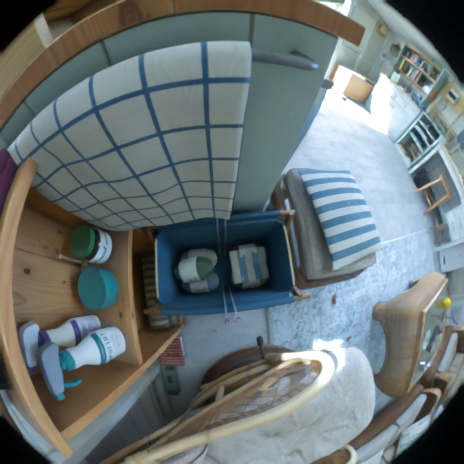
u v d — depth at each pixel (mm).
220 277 607
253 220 430
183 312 356
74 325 209
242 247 568
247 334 722
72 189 157
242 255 553
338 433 151
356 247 397
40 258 199
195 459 106
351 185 467
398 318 440
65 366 111
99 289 269
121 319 298
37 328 119
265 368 402
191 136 133
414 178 1055
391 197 950
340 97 1436
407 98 579
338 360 283
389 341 455
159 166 160
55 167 116
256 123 178
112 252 342
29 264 166
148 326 636
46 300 192
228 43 58
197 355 691
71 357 130
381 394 424
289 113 160
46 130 68
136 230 397
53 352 104
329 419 195
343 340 666
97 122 87
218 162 173
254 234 529
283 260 441
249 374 397
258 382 305
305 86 117
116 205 224
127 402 304
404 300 462
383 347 597
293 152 321
